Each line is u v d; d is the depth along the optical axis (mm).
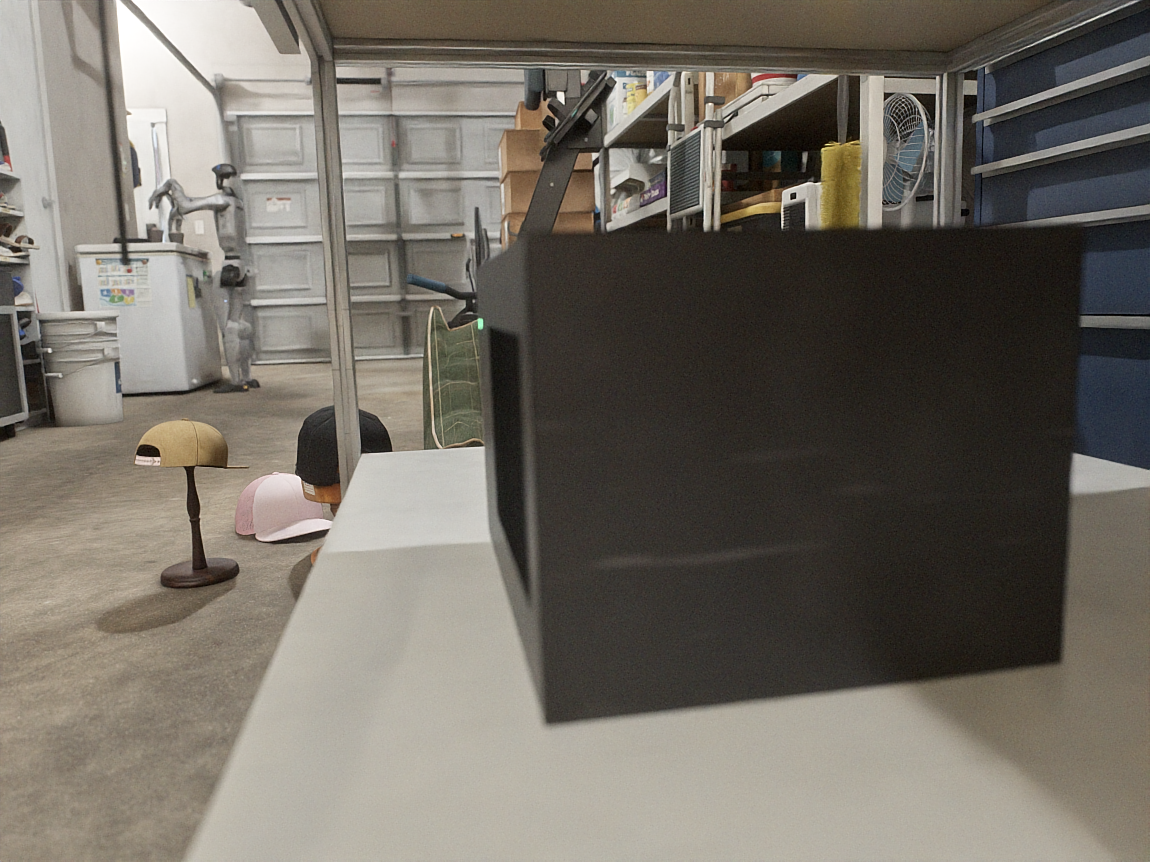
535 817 382
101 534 1803
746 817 376
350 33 1219
